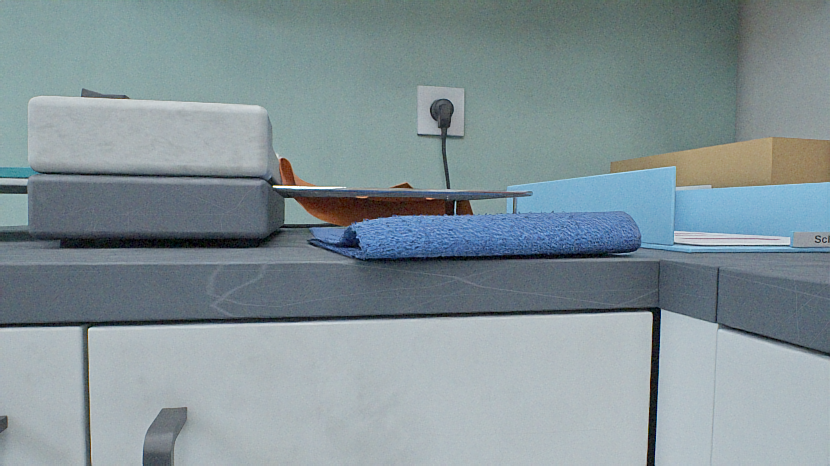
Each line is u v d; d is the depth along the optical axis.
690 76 1.023
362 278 0.287
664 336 0.321
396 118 0.911
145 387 0.267
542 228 0.310
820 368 0.220
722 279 0.273
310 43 0.877
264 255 0.310
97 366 0.262
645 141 1.009
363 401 0.290
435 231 0.288
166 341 0.269
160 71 0.832
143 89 0.828
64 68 0.804
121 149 0.344
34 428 0.258
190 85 0.842
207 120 0.354
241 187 0.360
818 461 0.220
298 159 0.881
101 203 0.343
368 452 0.292
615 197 0.460
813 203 0.546
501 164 0.953
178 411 0.266
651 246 0.412
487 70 0.940
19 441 0.257
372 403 0.292
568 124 0.976
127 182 0.346
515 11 0.945
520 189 0.661
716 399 0.277
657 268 0.324
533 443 0.312
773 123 0.960
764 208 0.606
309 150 0.884
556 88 0.968
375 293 0.289
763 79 0.981
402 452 0.296
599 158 0.991
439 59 0.921
